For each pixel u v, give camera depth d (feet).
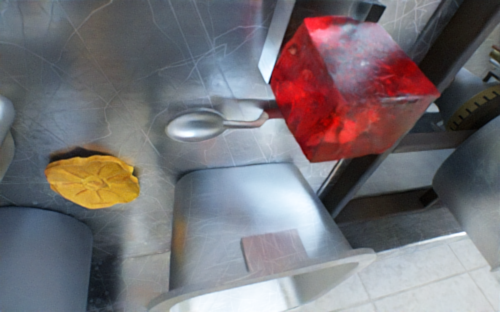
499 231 0.748
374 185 1.311
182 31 0.431
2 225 0.609
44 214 0.679
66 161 0.558
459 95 1.019
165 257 1.075
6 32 0.369
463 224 0.908
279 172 0.740
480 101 0.945
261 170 0.736
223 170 0.716
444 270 1.369
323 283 0.790
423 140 0.816
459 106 1.007
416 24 0.530
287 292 0.961
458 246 1.488
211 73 0.505
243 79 0.533
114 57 0.436
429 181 1.403
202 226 0.582
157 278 1.017
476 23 0.506
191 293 0.452
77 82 0.452
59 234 0.684
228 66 0.502
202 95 0.539
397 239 1.231
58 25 0.379
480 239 0.833
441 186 0.951
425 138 0.825
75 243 0.719
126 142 0.584
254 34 0.465
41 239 0.641
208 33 0.444
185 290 0.449
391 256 1.270
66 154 0.568
